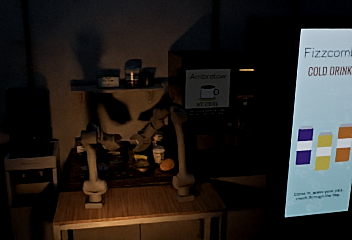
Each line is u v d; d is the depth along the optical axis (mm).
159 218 2055
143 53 2841
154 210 2083
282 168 2525
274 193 2651
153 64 2876
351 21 2328
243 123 2555
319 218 2639
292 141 2447
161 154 2595
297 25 2266
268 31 2630
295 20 2296
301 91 2374
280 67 2486
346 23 2323
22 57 2679
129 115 2935
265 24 2670
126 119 2938
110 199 2197
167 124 3014
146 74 2755
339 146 2528
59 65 2742
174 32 2849
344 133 2511
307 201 2584
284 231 2607
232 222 2627
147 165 2493
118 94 2878
